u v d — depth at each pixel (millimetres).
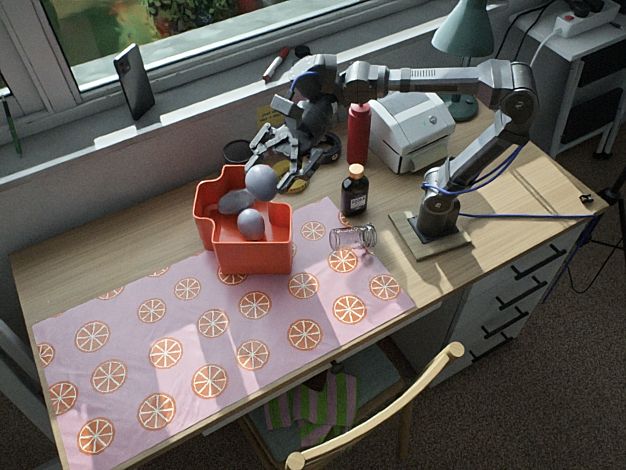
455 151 1403
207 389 1009
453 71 915
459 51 1018
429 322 1527
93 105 1236
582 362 1806
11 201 1185
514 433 1664
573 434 1659
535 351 1835
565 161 2409
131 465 929
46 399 1005
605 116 2186
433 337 1543
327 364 1122
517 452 1629
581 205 1277
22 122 1179
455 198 1099
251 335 1079
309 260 1192
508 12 1594
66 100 1194
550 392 1744
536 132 2212
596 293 1974
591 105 2094
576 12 1489
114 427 969
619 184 1612
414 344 1691
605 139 2330
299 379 1101
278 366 1036
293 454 884
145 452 941
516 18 1563
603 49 1919
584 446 1635
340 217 1269
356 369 1305
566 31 1486
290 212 1140
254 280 1162
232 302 1129
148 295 1144
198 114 1243
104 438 957
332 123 1541
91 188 1270
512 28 1657
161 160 1318
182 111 1247
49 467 1414
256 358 1047
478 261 1182
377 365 1310
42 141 1192
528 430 1669
